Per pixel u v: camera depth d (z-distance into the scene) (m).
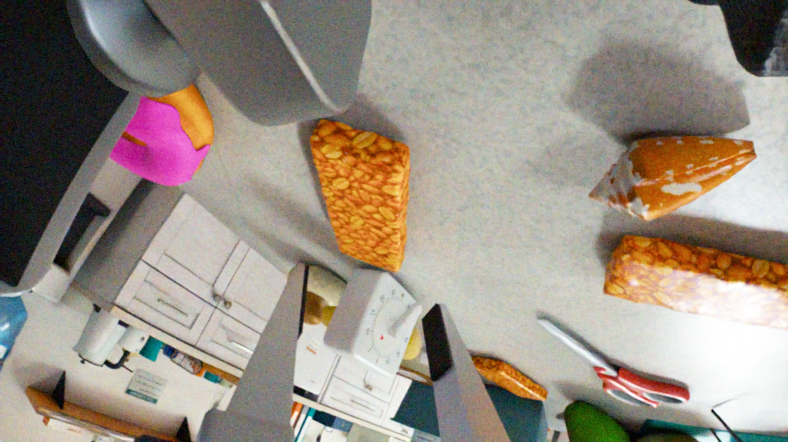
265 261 1.649
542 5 0.097
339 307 0.296
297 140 0.198
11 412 1.190
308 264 0.371
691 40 0.087
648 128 0.116
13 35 0.078
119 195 1.291
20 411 1.224
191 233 1.348
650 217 0.113
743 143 0.095
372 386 2.609
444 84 0.135
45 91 0.090
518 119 0.135
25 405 1.245
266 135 0.205
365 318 0.281
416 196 0.202
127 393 1.652
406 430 3.087
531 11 0.100
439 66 0.129
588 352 0.287
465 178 0.175
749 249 0.138
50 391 1.345
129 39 0.055
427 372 0.484
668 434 0.446
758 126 0.096
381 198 0.186
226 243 1.478
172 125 0.170
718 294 0.148
